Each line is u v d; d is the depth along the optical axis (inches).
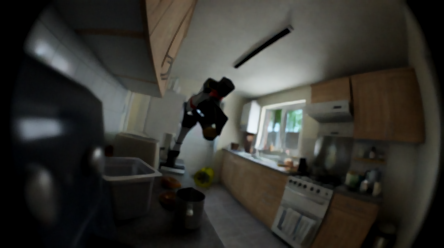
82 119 2.77
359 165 38.11
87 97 3.08
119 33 8.62
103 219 3.82
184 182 25.33
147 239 7.89
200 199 14.20
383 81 23.03
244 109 128.91
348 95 40.41
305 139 72.65
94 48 10.10
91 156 3.14
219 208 75.24
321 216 32.81
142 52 13.25
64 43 4.27
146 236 8.22
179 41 36.55
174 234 10.02
